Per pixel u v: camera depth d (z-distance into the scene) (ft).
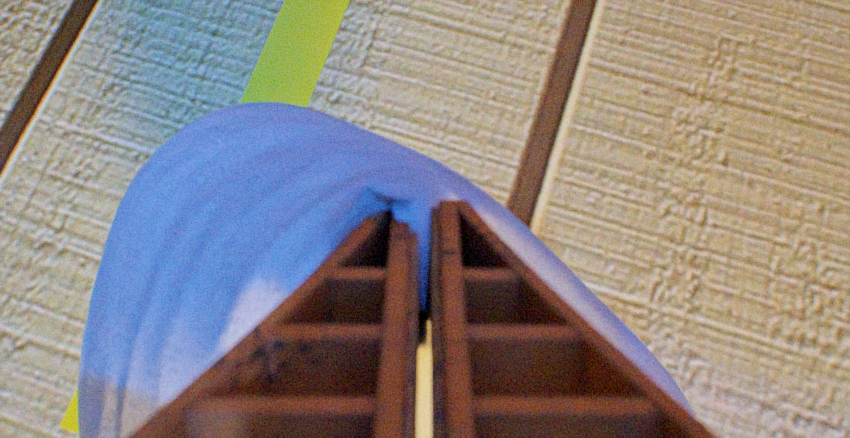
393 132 1.327
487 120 1.331
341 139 0.628
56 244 1.269
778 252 1.238
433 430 0.313
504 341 0.359
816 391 1.161
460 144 1.316
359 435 0.316
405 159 0.551
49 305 1.233
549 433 0.317
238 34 1.403
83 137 1.337
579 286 0.693
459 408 0.315
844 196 1.268
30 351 1.208
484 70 1.366
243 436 0.316
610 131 1.319
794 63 1.357
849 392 1.159
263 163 0.614
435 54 1.379
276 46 1.391
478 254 0.446
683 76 1.353
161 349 0.588
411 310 0.383
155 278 0.618
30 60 1.393
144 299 0.623
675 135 1.313
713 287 1.220
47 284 1.246
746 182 1.281
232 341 0.521
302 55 1.383
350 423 0.315
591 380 0.355
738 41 1.375
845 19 1.386
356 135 0.649
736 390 1.164
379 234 0.454
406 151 0.622
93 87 1.371
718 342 1.190
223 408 0.315
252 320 0.509
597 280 1.228
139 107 1.355
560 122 1.327
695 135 1.313
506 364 0.362
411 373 0.341
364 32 1.398
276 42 1.394
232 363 0.339
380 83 1.361
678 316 1.205
